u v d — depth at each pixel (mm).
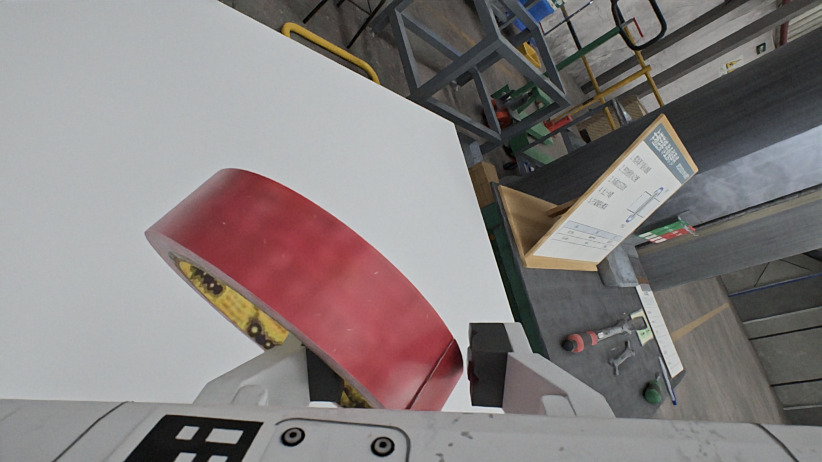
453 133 827
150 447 68
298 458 67
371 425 73
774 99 1481
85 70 343
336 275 100
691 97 1738
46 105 313
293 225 103
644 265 1786
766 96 1502
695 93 1747
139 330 304
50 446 69
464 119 2414
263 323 178
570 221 790
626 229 1046
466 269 675
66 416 75
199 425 72
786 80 1480
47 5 340
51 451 68
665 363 1340
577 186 1879
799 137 1423
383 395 101
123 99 358
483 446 69
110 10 379
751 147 1498
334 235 103
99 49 358
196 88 416
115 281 304
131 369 292
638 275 1528
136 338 301
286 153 474
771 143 1466
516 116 3168
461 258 676
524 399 106
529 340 809
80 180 312
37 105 309
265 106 477
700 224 1618
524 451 69
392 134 657
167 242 112
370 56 2306
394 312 104
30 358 257
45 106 313
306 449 68
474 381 114
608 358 972
